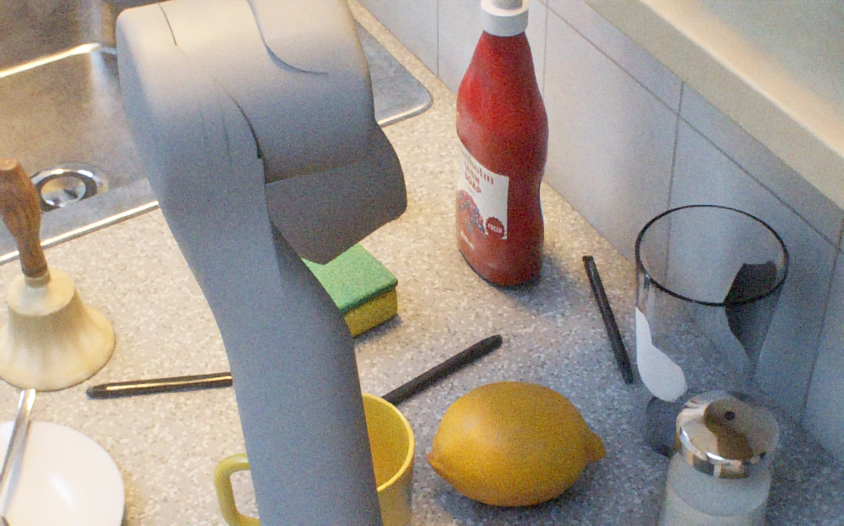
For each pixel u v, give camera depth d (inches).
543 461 36.06
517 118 39.81
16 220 38.18
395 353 41.63
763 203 37.59
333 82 19.67
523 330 42.25
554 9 42.90
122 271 44.10
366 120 20.05
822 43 22.84
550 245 44.81
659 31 23.65
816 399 38.57
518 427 36.05
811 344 37.93
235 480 38.42
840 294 36.21
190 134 19.24
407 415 39.99
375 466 36.58
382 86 50.46
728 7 23.57
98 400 40.43
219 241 20.38
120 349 41.80
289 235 33.29
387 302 41.95
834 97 21.86
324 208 33.23
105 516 36.85
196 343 41.96
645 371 37.34
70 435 38.58
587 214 45.40
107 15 63.42
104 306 43.04
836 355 37.19
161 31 19.37
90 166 58.40
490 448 36.00
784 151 22.00
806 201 36.08
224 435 39.51
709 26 23.19
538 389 36.93
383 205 34.15
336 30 19.65
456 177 47.13
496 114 39.88
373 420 35.63
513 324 42.43
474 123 40.62
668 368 36.43
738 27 23.16
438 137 48.60
